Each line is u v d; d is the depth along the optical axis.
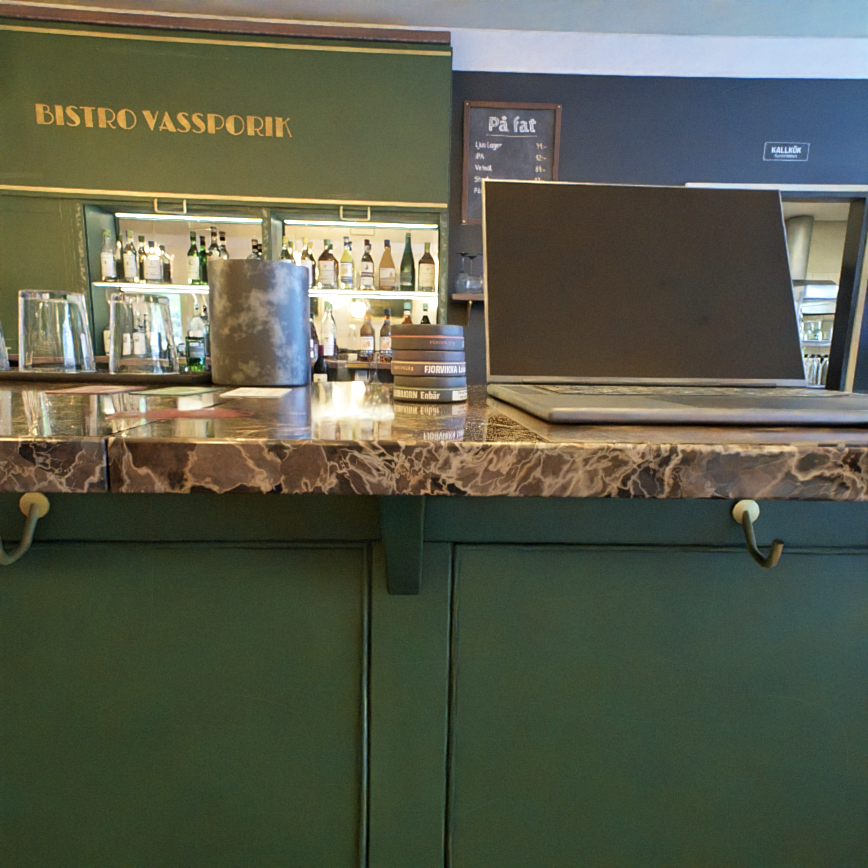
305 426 0.356
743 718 0.624
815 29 2.999
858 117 3.242
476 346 3.353
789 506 0.583
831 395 0.531
